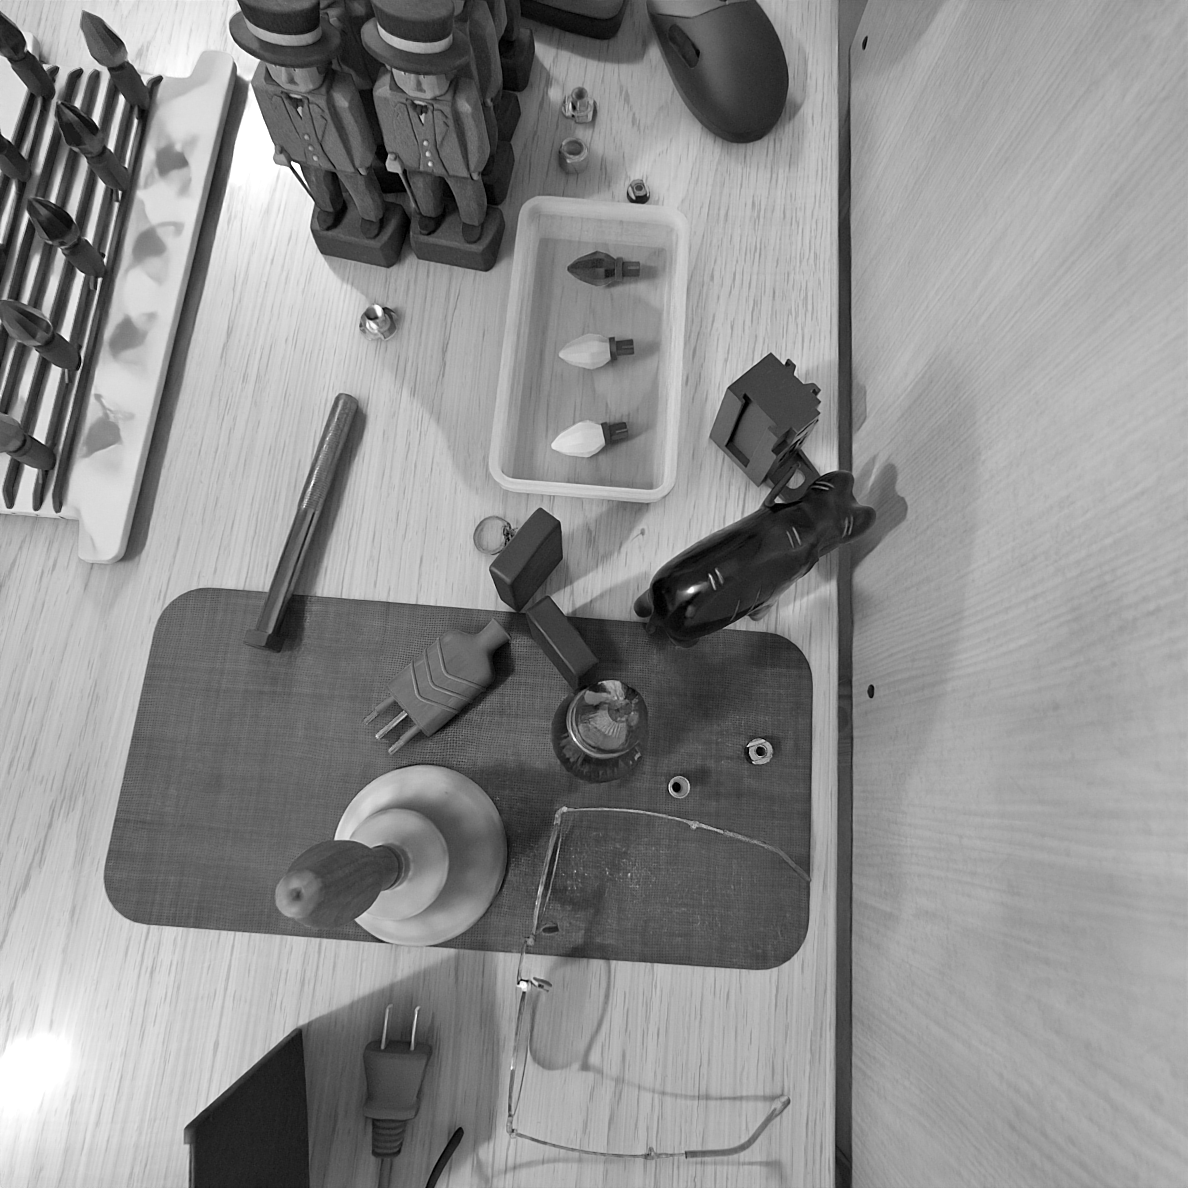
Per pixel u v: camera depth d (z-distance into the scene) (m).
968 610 0.285
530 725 0.374
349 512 0.397
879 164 0.425
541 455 0.408
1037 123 0.263
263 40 0.312
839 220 0.587
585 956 0.351
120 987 0.341
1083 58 0.239
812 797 0.372
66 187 0.420
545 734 0.373
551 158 0.452
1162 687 0.185
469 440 0.409
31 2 0.464
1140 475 0.198
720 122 0.447
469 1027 0.343
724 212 0.448
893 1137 0.310
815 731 0.380
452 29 0.325
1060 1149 0.208
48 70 0.436
